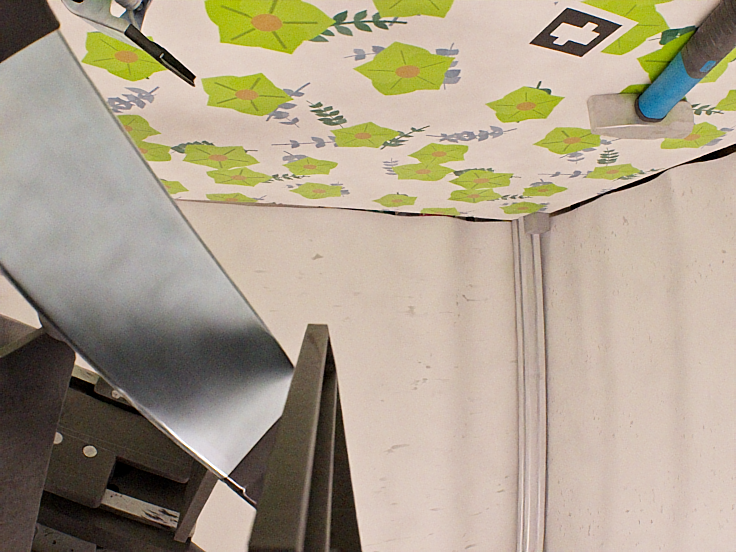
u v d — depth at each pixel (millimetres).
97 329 75
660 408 696
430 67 425
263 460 113
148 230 78
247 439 105
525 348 958
